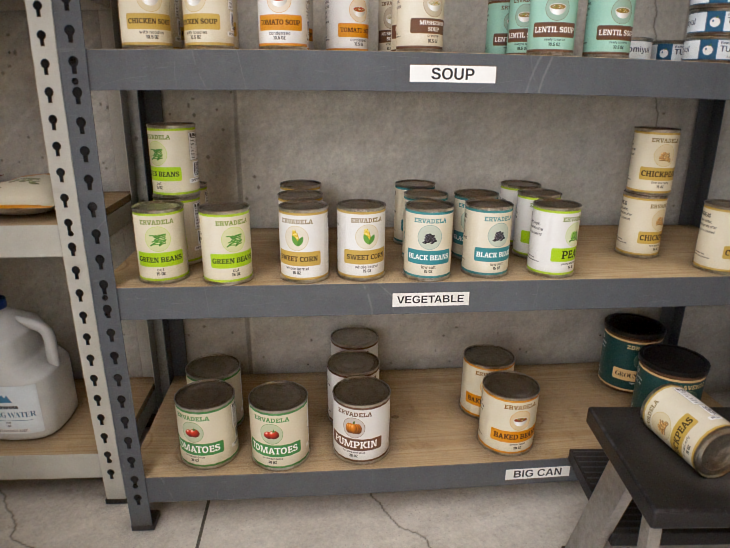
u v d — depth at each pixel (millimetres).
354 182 1153
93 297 809
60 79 774
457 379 1249
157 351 1234
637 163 951
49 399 1006
